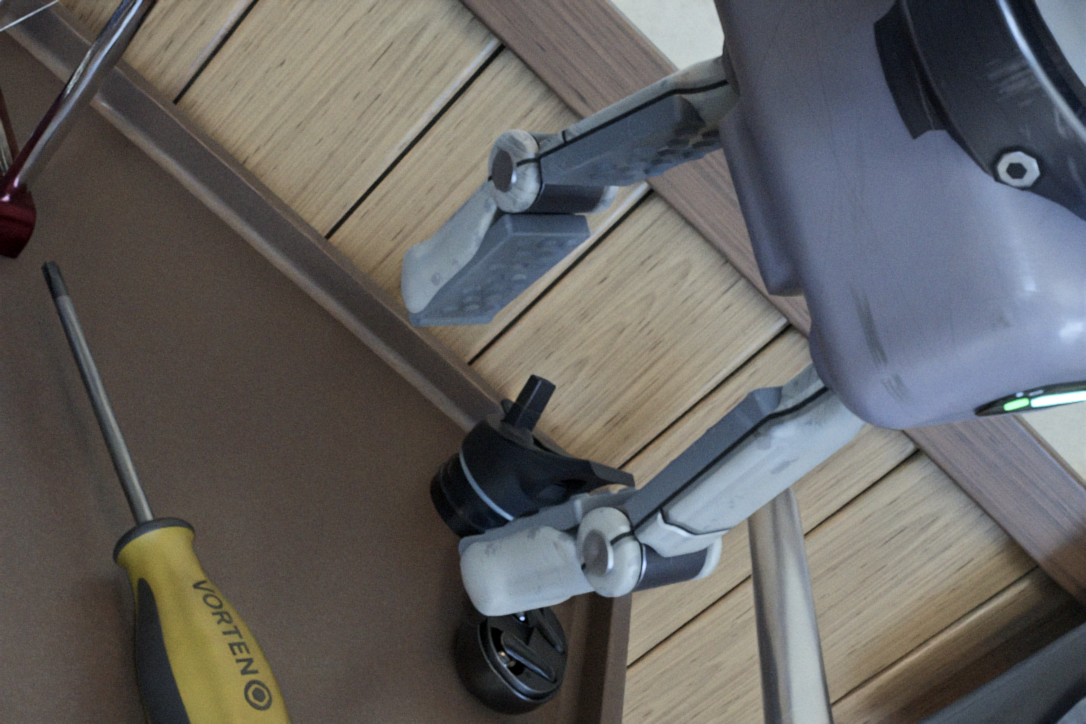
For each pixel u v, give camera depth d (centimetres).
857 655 71.0
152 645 33.0
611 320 63.7
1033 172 8.8
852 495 66.6
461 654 44.9
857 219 10.1
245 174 56.7
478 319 19.9
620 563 14.8
